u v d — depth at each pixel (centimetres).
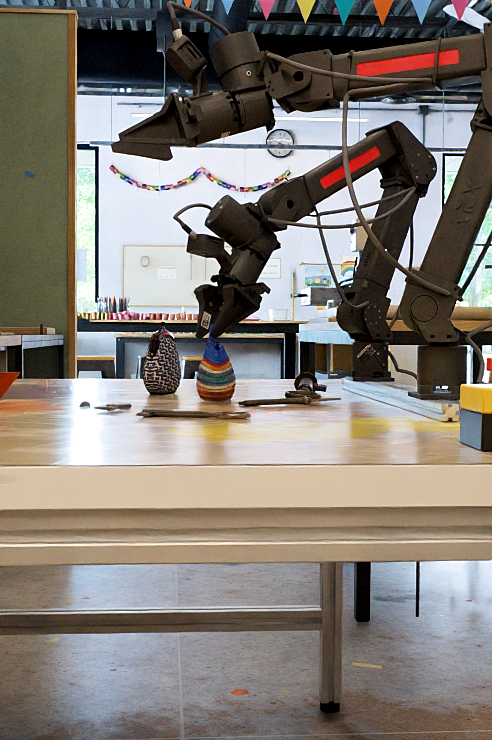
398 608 302.6
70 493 76.4
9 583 330.1
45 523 77.3
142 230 1071.0
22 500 76.1
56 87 512.1
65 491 76.4
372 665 250.3
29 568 351.2
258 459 80.3
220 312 156.1
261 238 161.1
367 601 288.2
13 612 216.2
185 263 1073.2
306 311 1087.1
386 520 79.2
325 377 763.4
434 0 968.2
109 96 1063.6
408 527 80.3
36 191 513.1
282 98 130.2
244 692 231.0
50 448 87.1
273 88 126.6
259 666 249.2
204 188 1074.4
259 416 121.8
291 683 237.2
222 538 79.3
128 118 1065.9
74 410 129.6
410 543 79.4
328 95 126.5
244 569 351.5
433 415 119.1
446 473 78.4
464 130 1093.3
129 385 191.7
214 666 249.0
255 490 77.4
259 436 98.2
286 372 849.9
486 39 119.8
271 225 164.6
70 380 210.3
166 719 214.7
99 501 76.6
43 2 986.3
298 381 162.9
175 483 76.9
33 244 513.9
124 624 216.1
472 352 417.3
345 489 77.8
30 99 511.3
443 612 298.5
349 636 274.3
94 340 1071.1
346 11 528.2
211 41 840.2
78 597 313.1
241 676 241.9
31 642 267.5
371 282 169.1
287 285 1084.6
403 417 121.5
